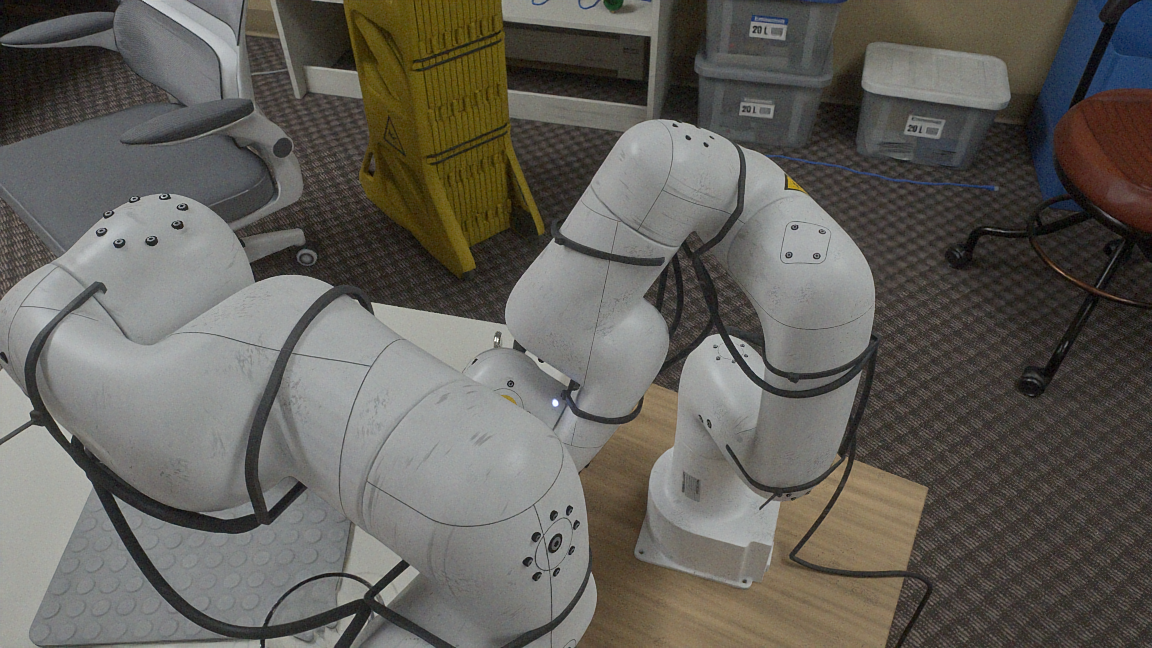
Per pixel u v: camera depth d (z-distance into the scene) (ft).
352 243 7.455
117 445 1.154
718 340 2.538
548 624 1.190
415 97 6.195
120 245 1.337
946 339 6.621
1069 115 6.033
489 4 6.149
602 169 1.922
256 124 5.344
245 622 2.366
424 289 7.024
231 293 1.443
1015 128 8.854
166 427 1.131
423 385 1.144
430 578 1.120
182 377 1.150
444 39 6.050
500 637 1.187
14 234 7.533
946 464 5.762
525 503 1.058
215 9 5.502
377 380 1.147
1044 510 5.501
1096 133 5.822
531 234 7.370
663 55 8.454
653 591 2.955
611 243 1.897
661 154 1.823
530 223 7.292
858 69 8.945
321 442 1.134
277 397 1.171
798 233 1.850
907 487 3.270
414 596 1.247
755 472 2.250
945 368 6.400
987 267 7.245
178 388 1.143
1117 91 6.109
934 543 5.324
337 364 1.170
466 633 1.192
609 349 2.001
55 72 9.661
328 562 2.500
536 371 2.180
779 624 2.870
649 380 2.081
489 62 6.436
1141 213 5.288
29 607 2.413
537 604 1.146
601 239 1.902
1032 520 5.447
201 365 1.163
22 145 5.820
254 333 1.207
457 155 6.731
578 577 1.211
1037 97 8.704
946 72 8.051
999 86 7.860
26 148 5.786
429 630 1.191
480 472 1.047
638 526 3.142
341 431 1.122
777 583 2.979
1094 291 5.877
